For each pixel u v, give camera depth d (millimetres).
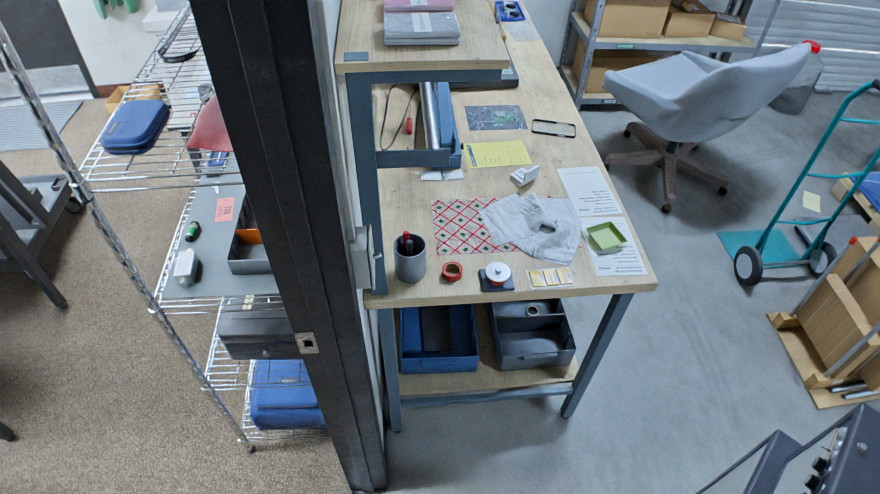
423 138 1708
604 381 2111
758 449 924
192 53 1203
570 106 1870
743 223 2781
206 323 2244
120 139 923
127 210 2713
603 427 1974
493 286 1284
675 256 2598
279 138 671
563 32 3491
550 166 1628
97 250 2511
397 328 1970
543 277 1319
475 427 1966
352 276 960
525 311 2035
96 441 1853
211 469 1814
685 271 2531
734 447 1916
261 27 560
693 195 2926
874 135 3480
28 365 2051
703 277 2507
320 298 930
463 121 1781
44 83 3421
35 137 3150
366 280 1018
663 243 2658
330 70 710
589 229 1421
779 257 2602
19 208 2165
